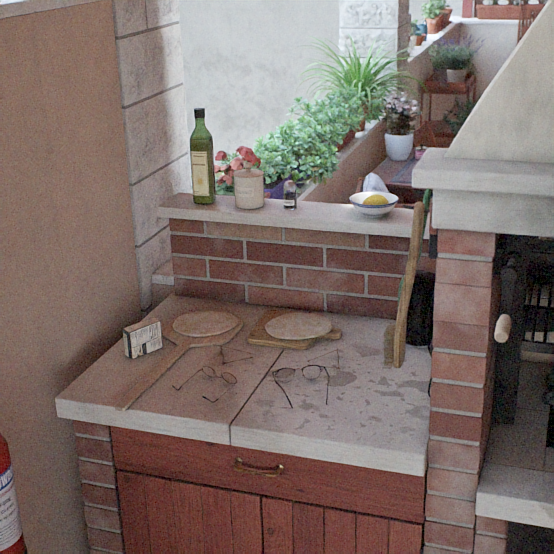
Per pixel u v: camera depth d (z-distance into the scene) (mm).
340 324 2685
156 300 3091
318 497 2223
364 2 6620
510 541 2066
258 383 2361
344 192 5852
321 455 2114
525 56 1774
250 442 2167
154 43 2914
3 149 2220
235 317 2709
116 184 2788
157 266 3094
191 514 2369
